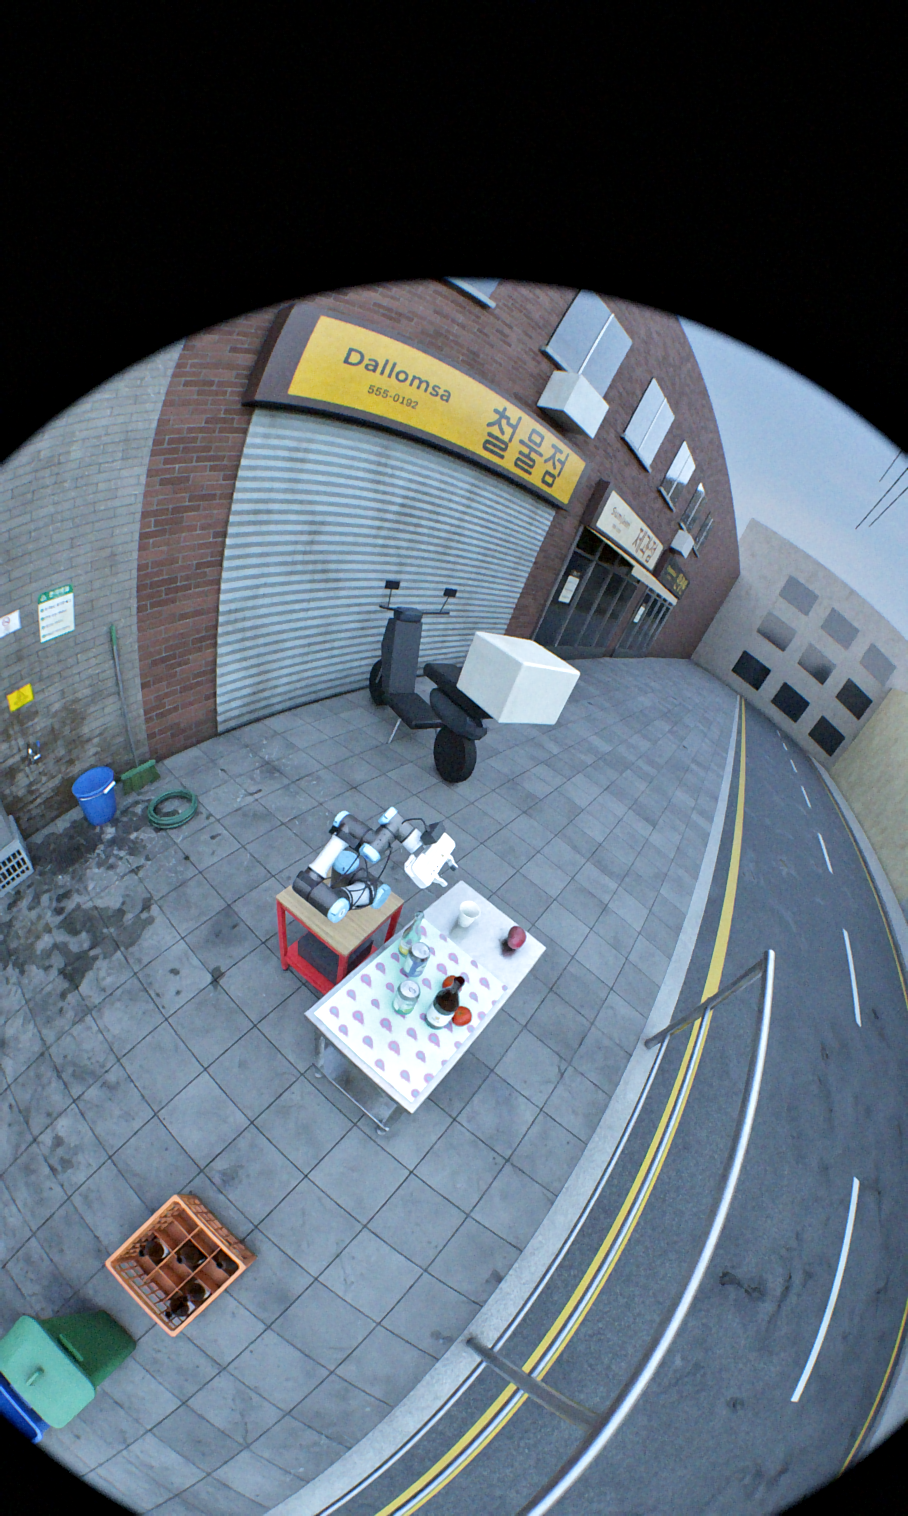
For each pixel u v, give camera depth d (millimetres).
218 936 1853
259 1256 1168
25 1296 578
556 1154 1757
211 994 1691
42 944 1455
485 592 3740
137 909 1768
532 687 2040
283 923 1583
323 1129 1543
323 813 2514
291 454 1200
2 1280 548
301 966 1754
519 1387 756
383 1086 1124
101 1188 1057
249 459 1070
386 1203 1446
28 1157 952
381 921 1538
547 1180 1674
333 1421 807
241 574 1771
